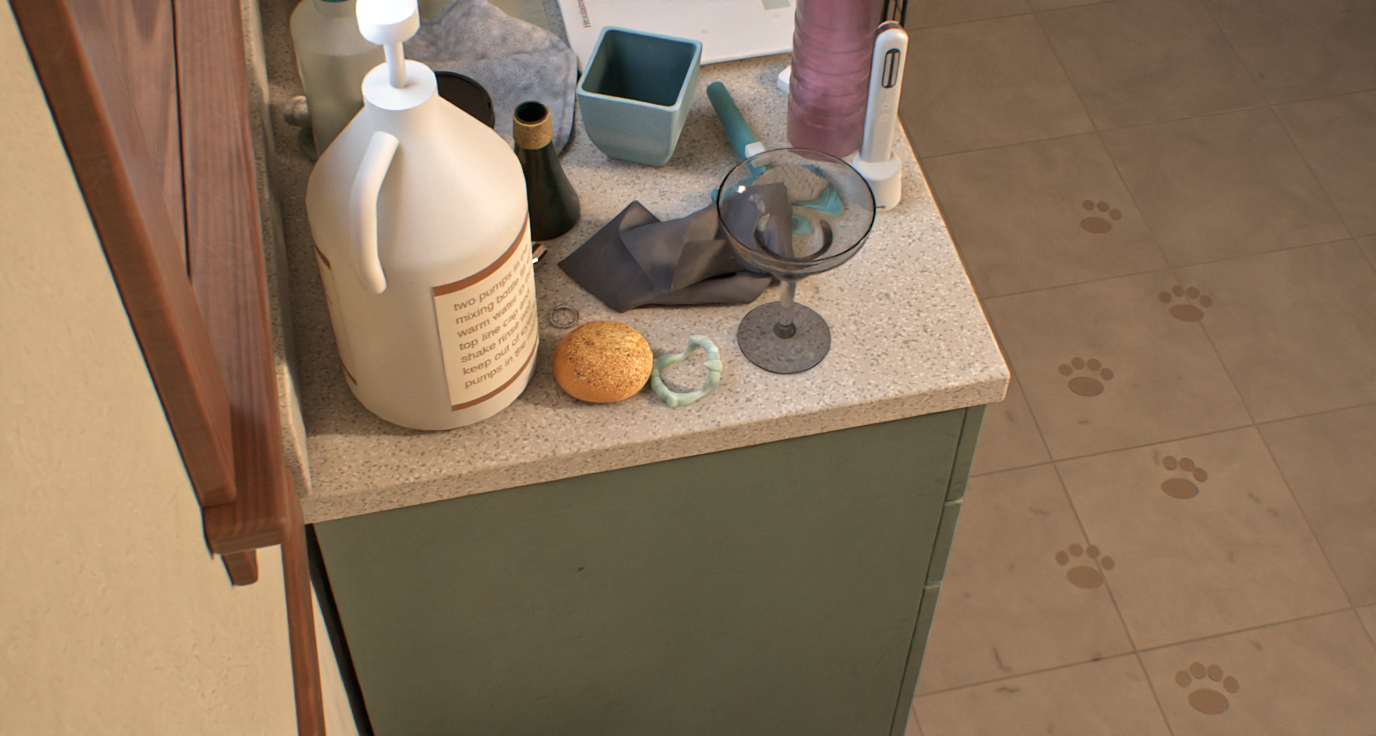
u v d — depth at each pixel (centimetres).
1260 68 288.6
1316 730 212.2
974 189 270.0
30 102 58.4
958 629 220.6
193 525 78.9
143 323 71.0
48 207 58.5
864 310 136.1
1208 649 219.2
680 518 138.6
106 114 62.7
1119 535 229.8
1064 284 257.8
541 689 155.8
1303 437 240.4
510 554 137.1
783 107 150.7
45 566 49.6
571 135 148.2
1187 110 281.9
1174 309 254.7
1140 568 226.6
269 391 86.6
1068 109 281.8
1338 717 213.4
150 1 105.3
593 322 131.2
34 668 46.5
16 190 54.0
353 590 136.1
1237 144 277.1
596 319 135.3
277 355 121.2
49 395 53.8
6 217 52.1
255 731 87.9
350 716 149.8
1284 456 238.3
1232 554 228.1
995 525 230.6
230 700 81.2
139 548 64.6
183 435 77.2
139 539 65.0
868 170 140.5
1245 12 297.7
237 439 84.6
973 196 269.1
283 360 120.9
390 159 109.7
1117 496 233.8
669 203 143.3
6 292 50.5
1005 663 217.6
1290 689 215.7
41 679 47.0
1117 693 215.1
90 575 55.4
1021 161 274.1
